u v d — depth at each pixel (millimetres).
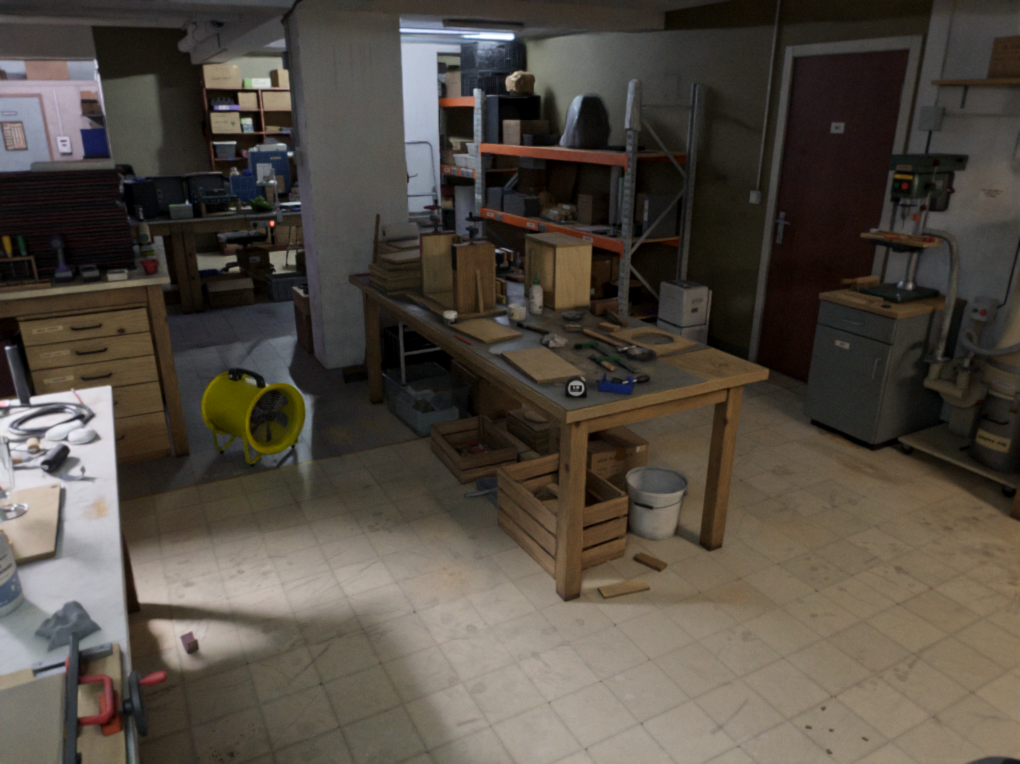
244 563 2936
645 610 2649
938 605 2657
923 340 3730
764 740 2091
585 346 2950
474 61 7028
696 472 3663
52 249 3492
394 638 2514
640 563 2925
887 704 2212
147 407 3700
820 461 3769
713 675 2338
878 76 4036
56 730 1039
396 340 4907
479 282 3384
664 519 3033
